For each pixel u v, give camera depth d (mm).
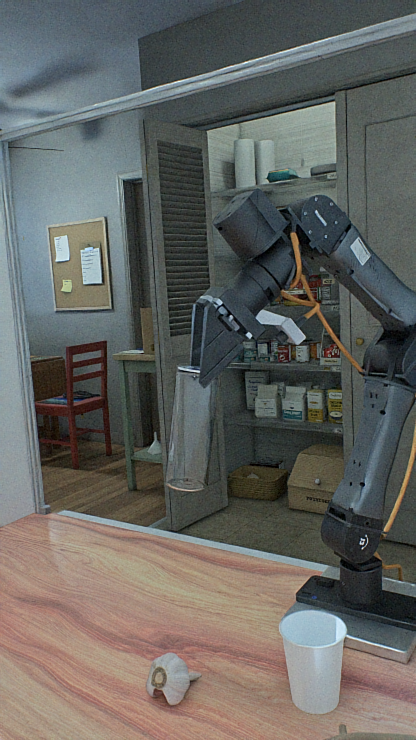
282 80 2825
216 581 1058
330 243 810
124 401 3768
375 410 890
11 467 1385
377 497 881
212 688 781
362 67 2619
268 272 783
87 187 4779
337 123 2715
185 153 3045
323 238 804
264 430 4055
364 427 902
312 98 2784
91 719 739
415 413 2718
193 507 3219
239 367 3619
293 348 3558
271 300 790
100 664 844
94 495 3791
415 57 2499
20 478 1407
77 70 3640
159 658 772
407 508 2806
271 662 826
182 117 3152
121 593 1036
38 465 1425
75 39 3198
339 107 2699
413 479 2769
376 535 889
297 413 3504
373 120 2628
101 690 790
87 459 4613
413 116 2537
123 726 724
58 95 4077
